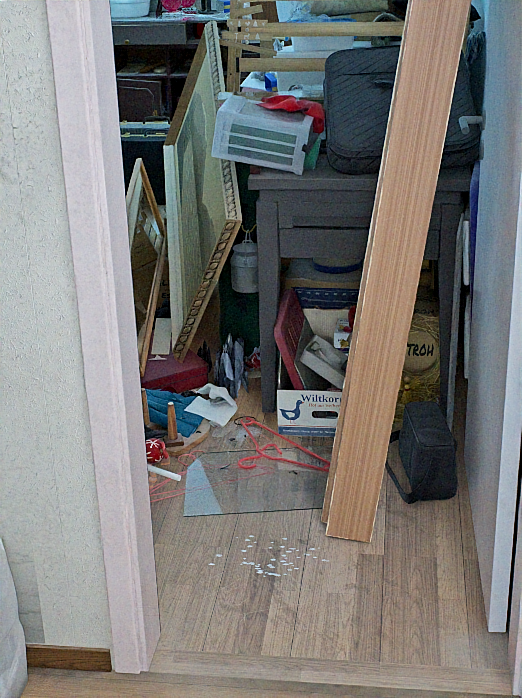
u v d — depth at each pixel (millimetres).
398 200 2484
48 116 1937
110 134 2001
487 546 2559
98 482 2228
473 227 3063
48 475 2251
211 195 3808
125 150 5737
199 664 2450
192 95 4510
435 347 3737
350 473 2793
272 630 2553
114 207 2042
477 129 3188
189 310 3621
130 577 2319
